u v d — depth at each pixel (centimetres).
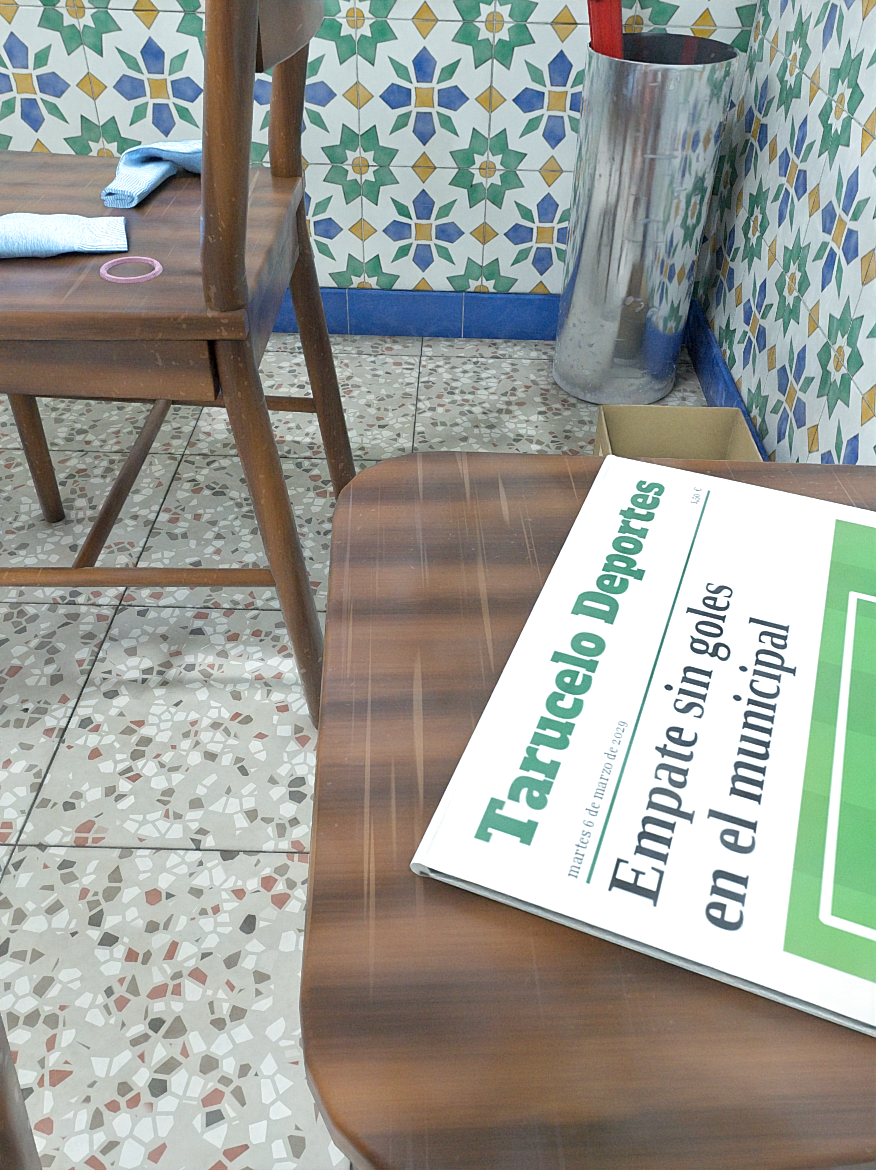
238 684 103.0
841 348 102.7
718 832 34.9
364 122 146.6
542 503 51.9
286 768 94.4
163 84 143.8
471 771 36.7
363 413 147.4
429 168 150.7
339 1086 28.6
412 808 36.3
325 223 156.5
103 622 110.0
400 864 34.4
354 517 50.5
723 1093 28.7
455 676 41.7
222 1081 71.8
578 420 147.2
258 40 60.6
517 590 46.3
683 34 133.6
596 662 41.5
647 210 130.6
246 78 60.1
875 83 96.7
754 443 122.0
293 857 86.7
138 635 108.5
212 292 68.9
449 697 40.7
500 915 33.0
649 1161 27.3
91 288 72.0
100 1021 75.1
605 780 36.6
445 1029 30.0
